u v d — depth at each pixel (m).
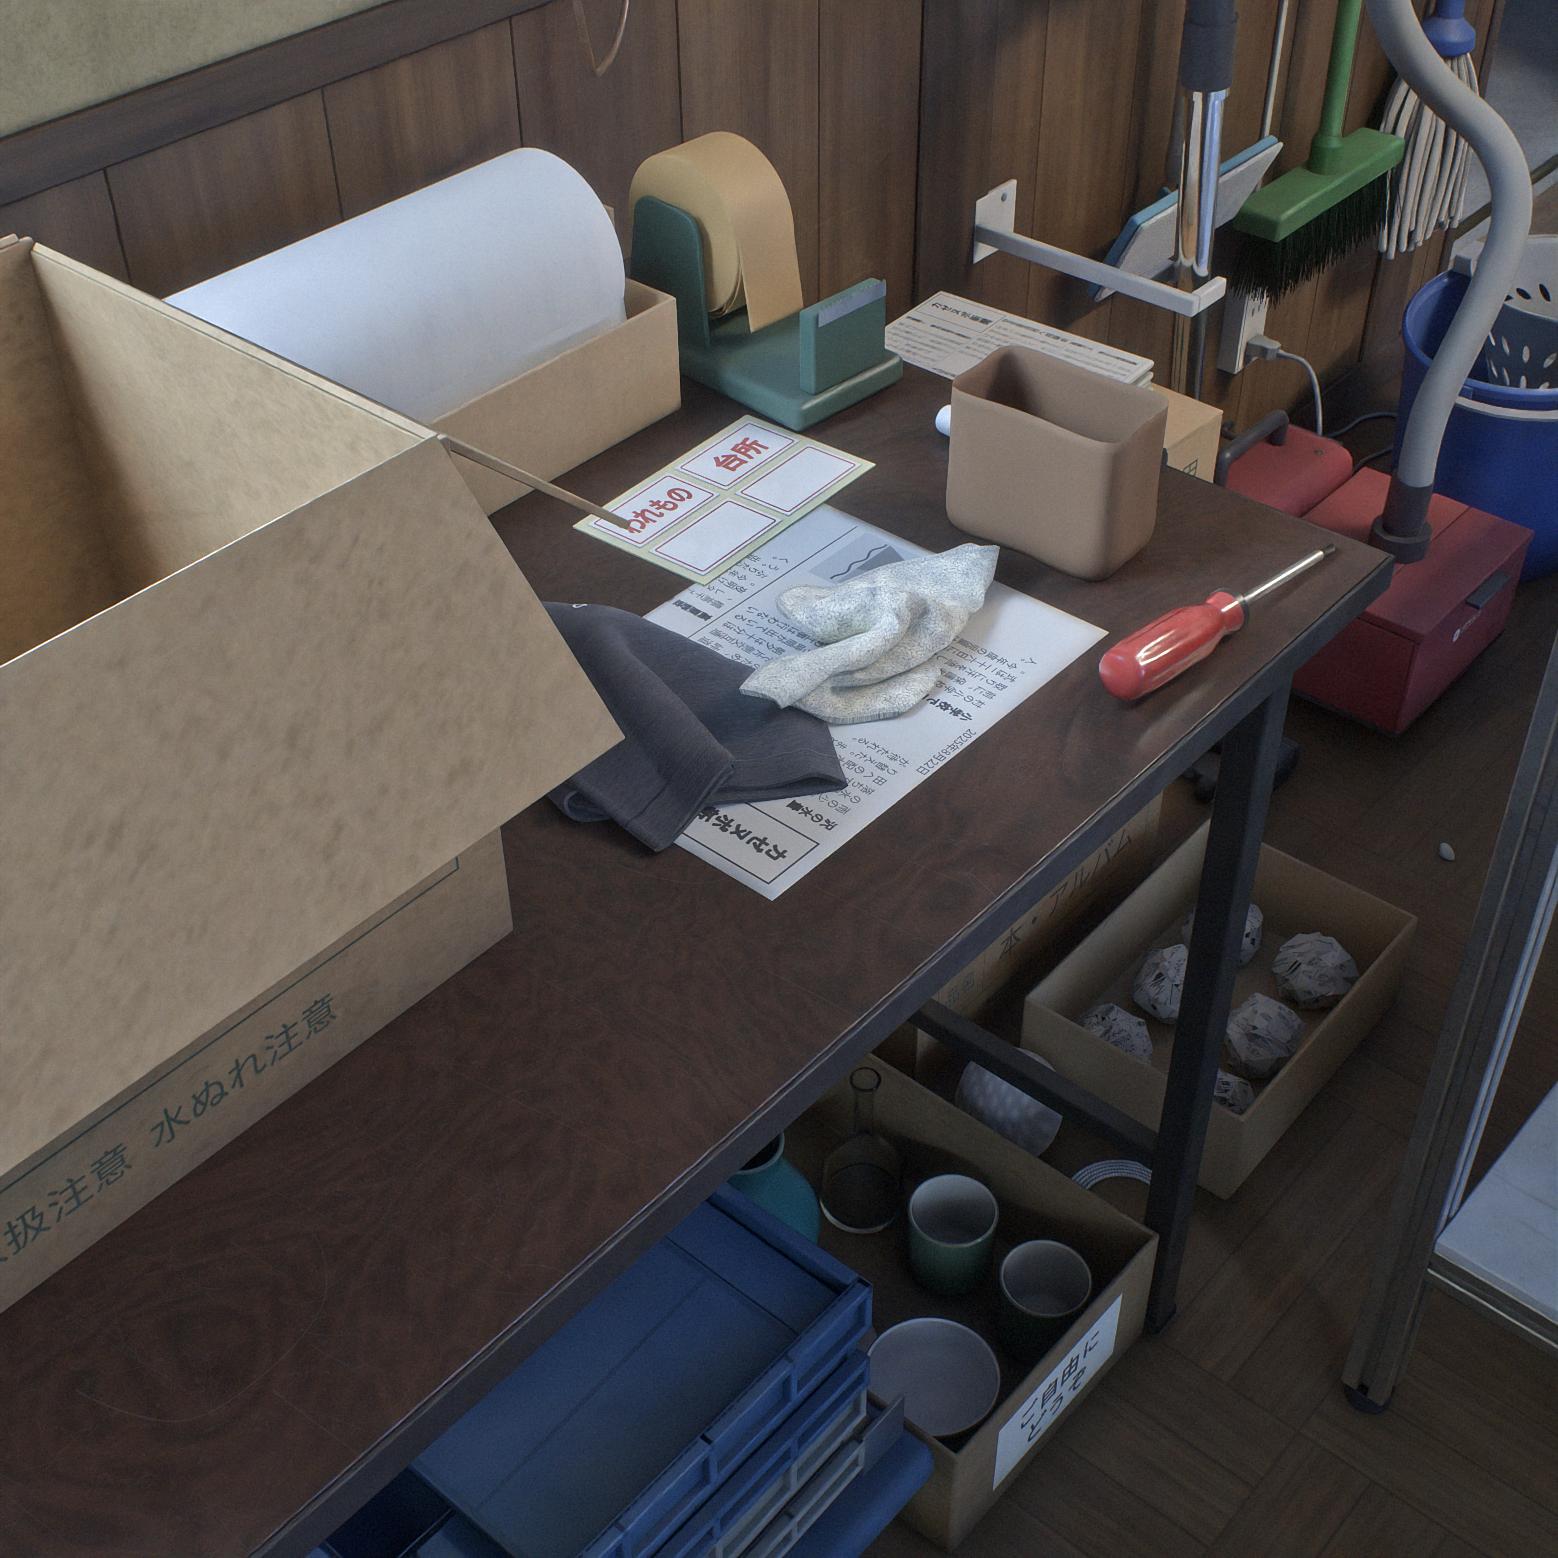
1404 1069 1.854
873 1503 1.362
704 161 1.285
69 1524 0.722
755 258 1.299
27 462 0.968
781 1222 1.239
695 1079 0.880
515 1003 0.916
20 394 0.950
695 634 1.131
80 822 0.668
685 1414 1.163
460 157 1.376
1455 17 2.345
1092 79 1.936
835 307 1.261
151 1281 0.802
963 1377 1.552
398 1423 0.752
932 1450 1.429
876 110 1.702
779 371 1.315
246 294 1.110
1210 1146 1.716
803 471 1.259
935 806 1.017
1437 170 2.427
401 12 1.279
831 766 1.032
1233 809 1.290
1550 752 1.171
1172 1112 1.482
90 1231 0.810
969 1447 1.423
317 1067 0.880
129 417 0.939
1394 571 2.139
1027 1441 1.520
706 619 1.142
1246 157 2.069
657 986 0.923
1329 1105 1.822
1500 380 2.454
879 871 0.981
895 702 1.070
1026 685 1.092
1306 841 2.094
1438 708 2.262
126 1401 0.760
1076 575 1.167
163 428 0.922
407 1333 0.782
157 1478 0.735
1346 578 1.167
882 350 1.316
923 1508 1.483
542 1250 0.811
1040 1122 1.730
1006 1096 1.729
